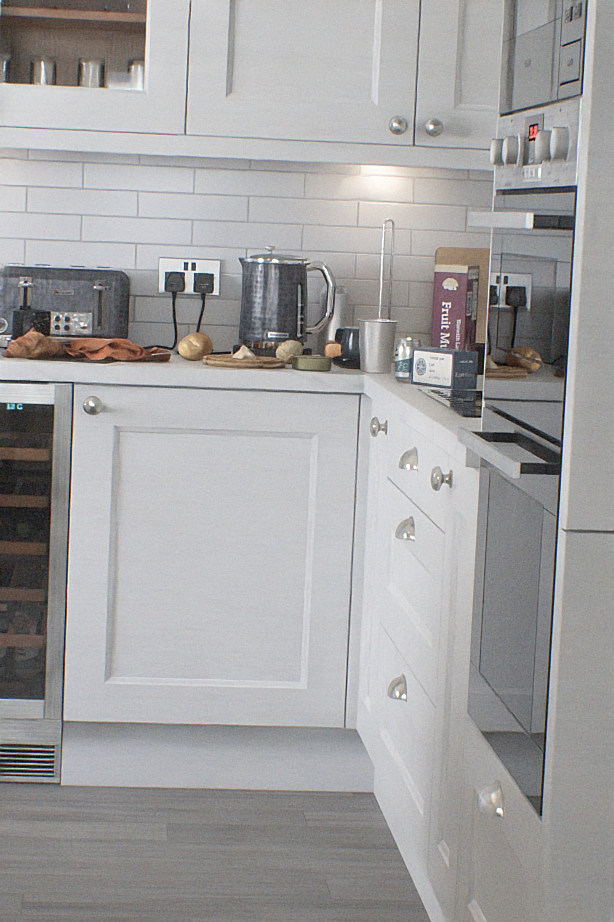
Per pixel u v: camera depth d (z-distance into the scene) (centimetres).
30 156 531.7
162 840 450.3
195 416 478.7
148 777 491.3
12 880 418.9
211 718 486.0
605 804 279.0
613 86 269.5
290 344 502.7
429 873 375.5
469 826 337.3
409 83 503.8
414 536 407.3
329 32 502.0
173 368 475.2
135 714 484.5
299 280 520.3
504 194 332.2
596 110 269.7
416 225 541.2
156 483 480.4
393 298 542.6
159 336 538.8
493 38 505.2
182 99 499.9
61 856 435.9
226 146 502.3
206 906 408.5
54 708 482.9
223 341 540.2
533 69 305.8
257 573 484.3
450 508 366.8
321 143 504.0
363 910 410.3
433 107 504.8
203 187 536.0
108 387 476.5
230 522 482.7
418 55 503.9
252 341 519.9
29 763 489.5
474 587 339.2
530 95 307.3
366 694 476.7
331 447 481.9
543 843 281.5
